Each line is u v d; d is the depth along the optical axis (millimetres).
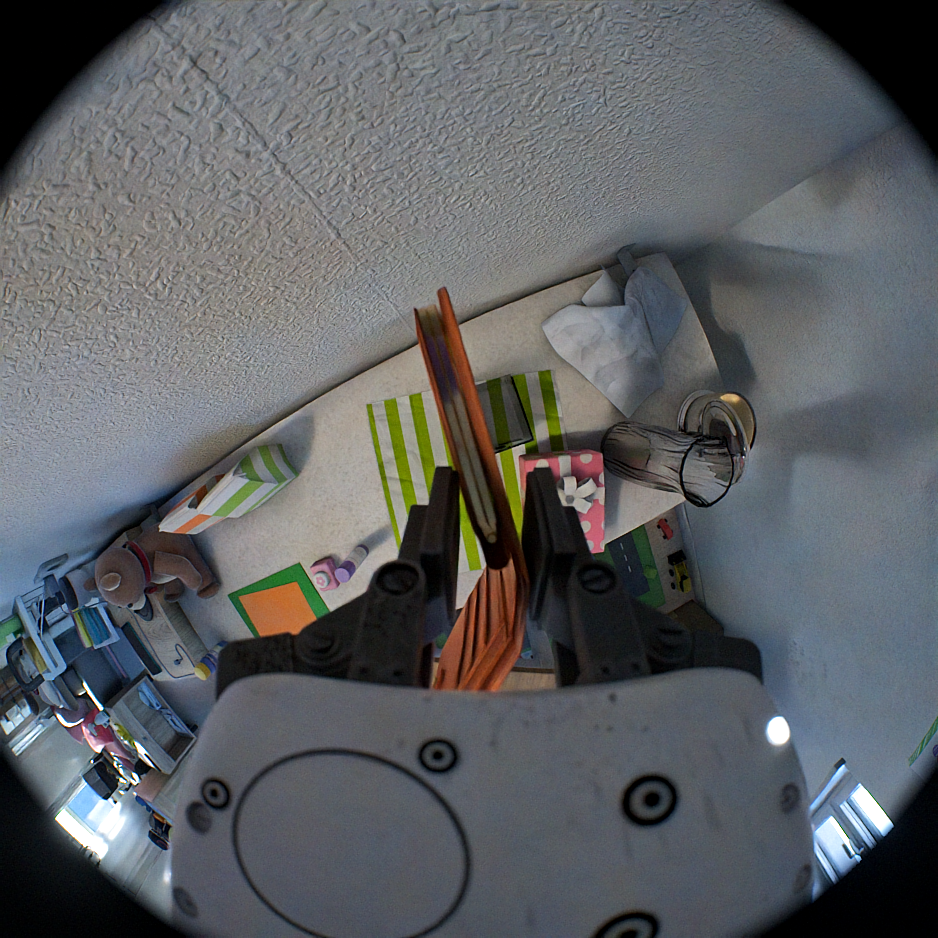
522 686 533
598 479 419
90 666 1018
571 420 471
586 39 64
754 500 734
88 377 122
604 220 301
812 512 511
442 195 180
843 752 293
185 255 111
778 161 175
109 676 1138
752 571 822
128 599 318
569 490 403
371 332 376
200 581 455
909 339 170
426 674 73
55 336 74
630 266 438
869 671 296
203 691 1451
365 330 360
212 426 364
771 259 382
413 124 108
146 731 1054
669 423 470
